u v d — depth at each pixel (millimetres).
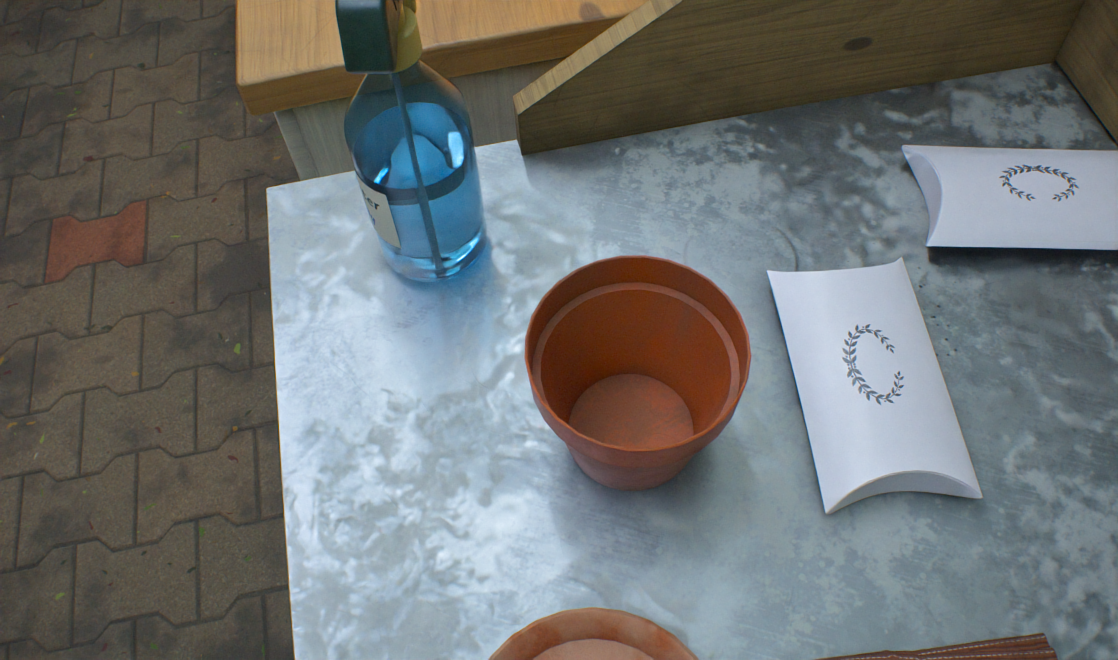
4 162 1849
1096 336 542
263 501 1418
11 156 1857
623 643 451
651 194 615
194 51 2010
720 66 607
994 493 491
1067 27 643
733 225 598
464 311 569
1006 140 631
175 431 1491
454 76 673
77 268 1686
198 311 1622
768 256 583
